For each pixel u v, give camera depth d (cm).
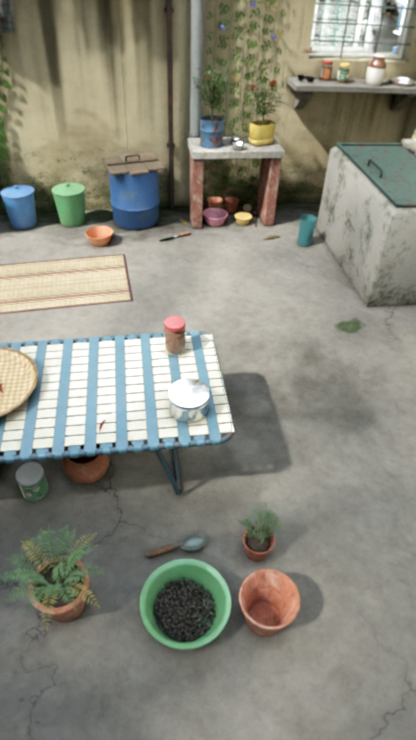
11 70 336.9
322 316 312.5
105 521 203.6
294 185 424.2
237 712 154.8
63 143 375.2
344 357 284.2
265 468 225.8
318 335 298.3
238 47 347.6
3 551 192.2
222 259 359.7
